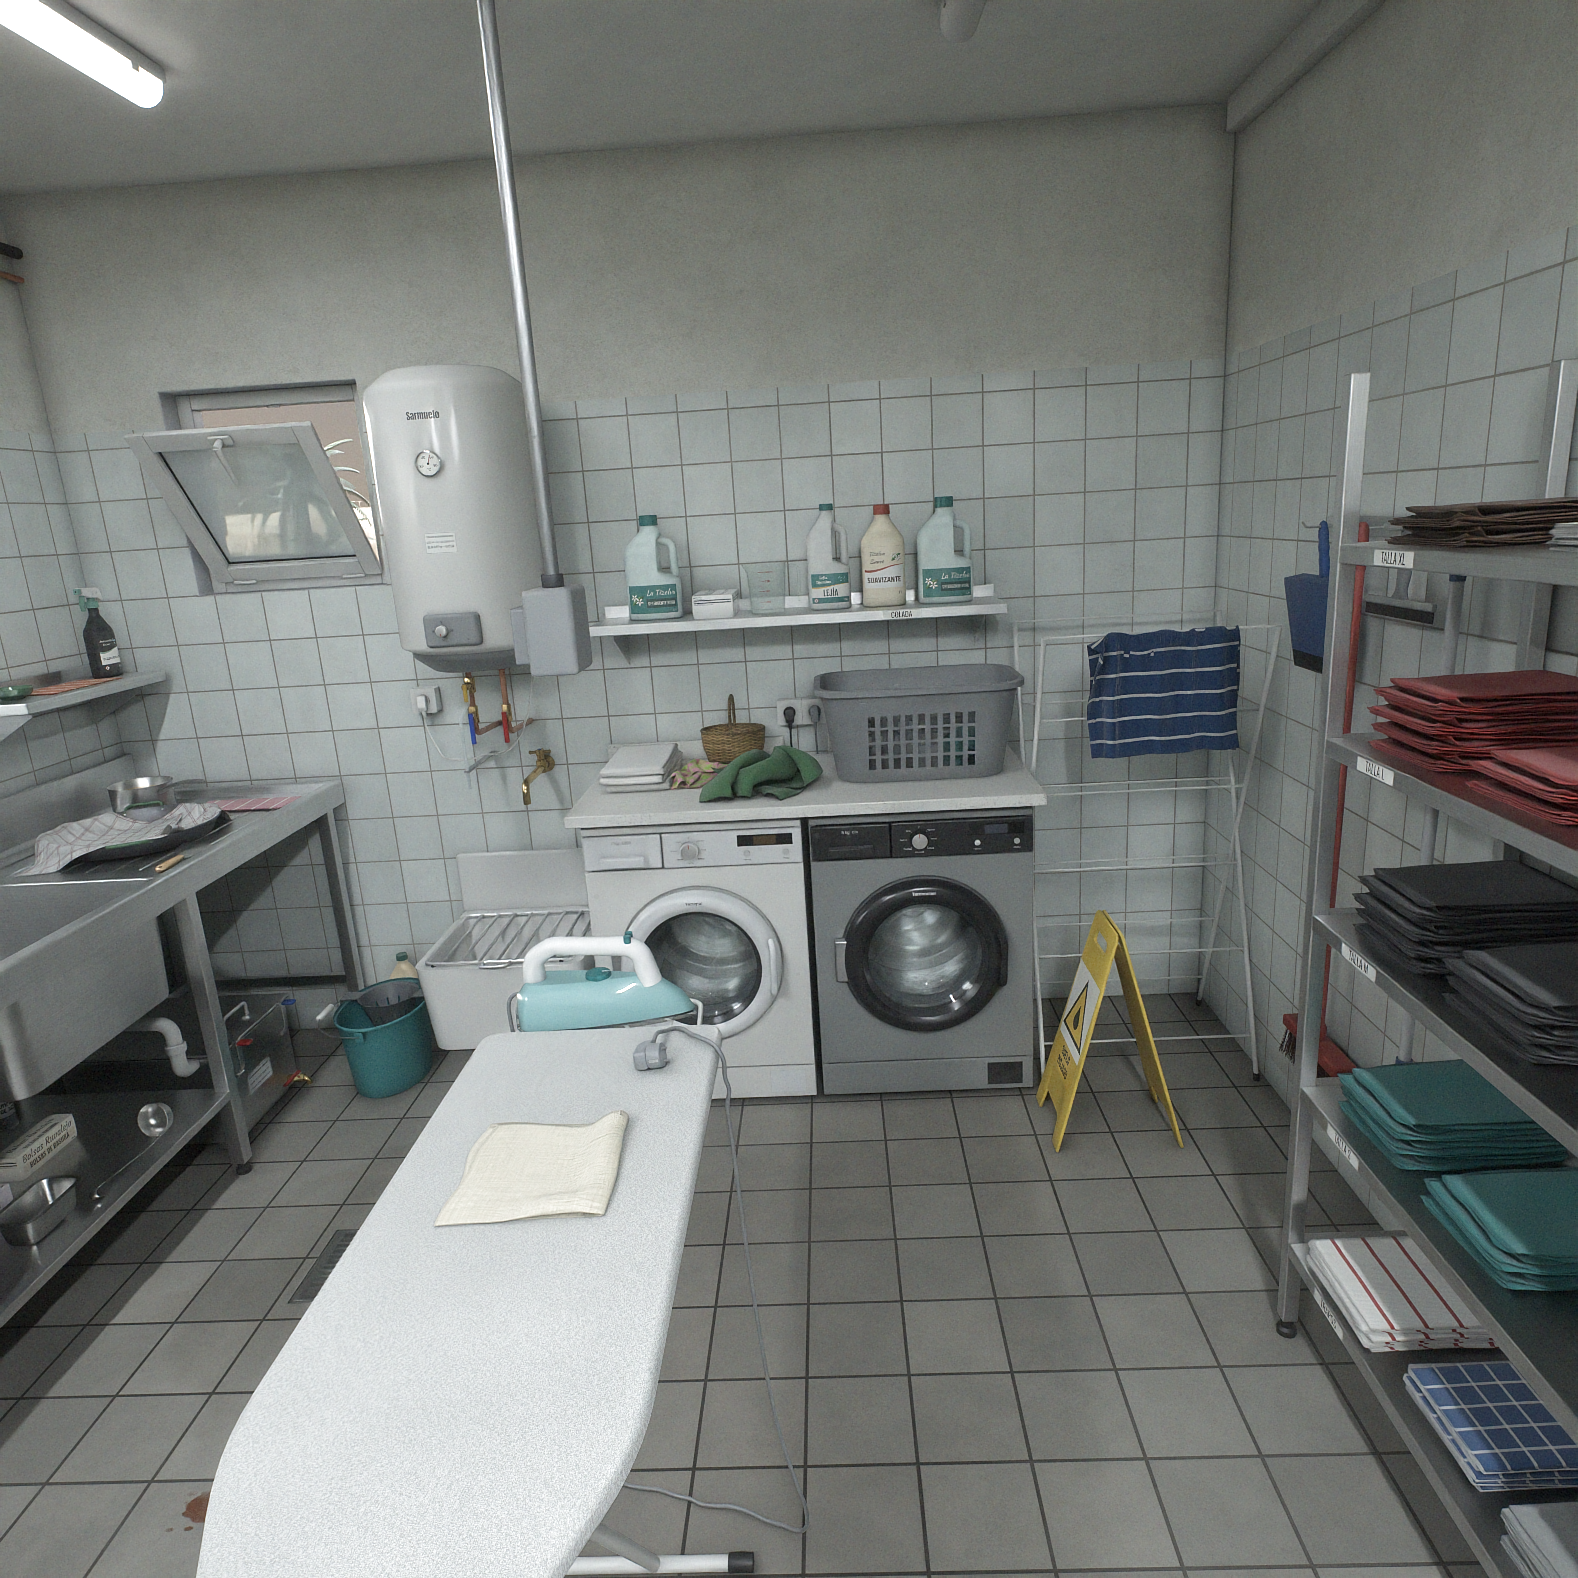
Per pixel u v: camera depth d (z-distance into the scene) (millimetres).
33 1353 2264
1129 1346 2105
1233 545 3066
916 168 2946
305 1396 977
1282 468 2715
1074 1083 2706
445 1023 3130
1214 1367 2042
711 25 2244
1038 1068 3152
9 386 3037
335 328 3097
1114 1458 1863
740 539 3222
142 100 2256
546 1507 852
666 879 2889
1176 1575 1655
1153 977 3417
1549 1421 1572
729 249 3013
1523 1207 1527
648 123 2774
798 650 3305
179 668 3374
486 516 2813
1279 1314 2110
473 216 3009
